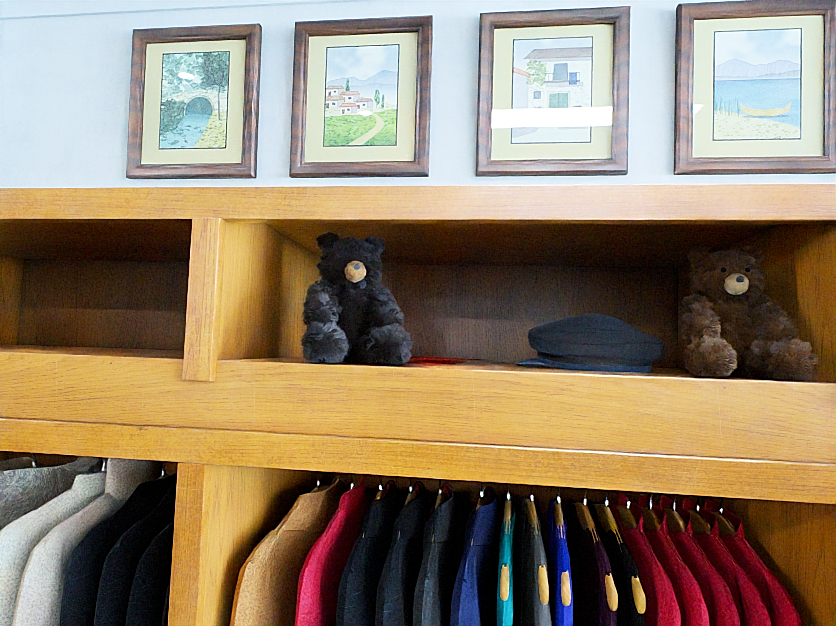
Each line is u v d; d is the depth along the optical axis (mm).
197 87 1677
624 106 1493
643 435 692
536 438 709
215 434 753
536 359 962
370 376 743
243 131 1642
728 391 683
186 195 793
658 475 675
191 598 740
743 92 1470
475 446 707
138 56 1692
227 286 808
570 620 772
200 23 1713
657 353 844
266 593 819
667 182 1495
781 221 692
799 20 1459
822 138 1441
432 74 1603
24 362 812
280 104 1658
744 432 677
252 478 914
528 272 1299
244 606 791
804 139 1446
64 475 1110
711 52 1485
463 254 1181
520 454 698
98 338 1429
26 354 812
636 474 679
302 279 1143
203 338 763
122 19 1750
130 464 1040
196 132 1672
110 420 787
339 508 950
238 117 1656
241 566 880
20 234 1119
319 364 754
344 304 833
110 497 1000
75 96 1751
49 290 1458
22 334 1459
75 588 837
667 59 1519
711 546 864
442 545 890
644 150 1509
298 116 1616
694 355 715
